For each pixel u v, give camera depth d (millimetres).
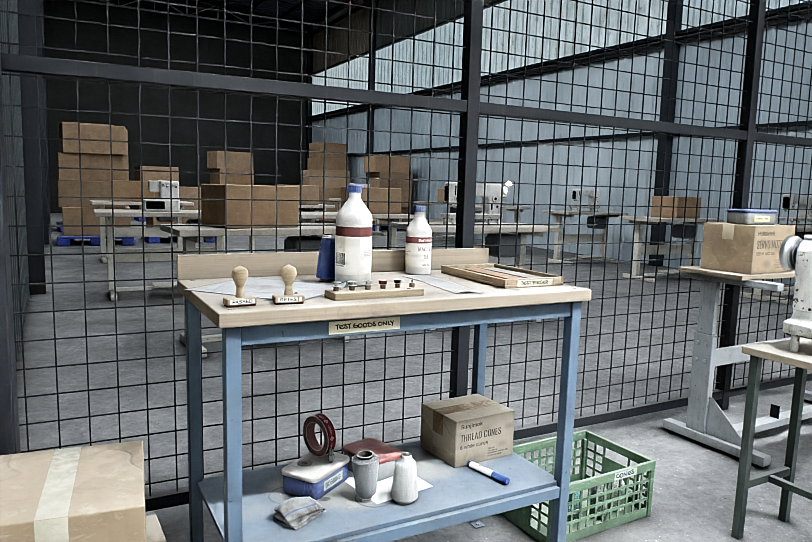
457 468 1733
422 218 1763
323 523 1430
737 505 1974
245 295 1362
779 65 7922
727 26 8367
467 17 2248
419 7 15503
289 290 1288
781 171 7957
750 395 1925
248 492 1563
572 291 1572
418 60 15661
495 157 13106
